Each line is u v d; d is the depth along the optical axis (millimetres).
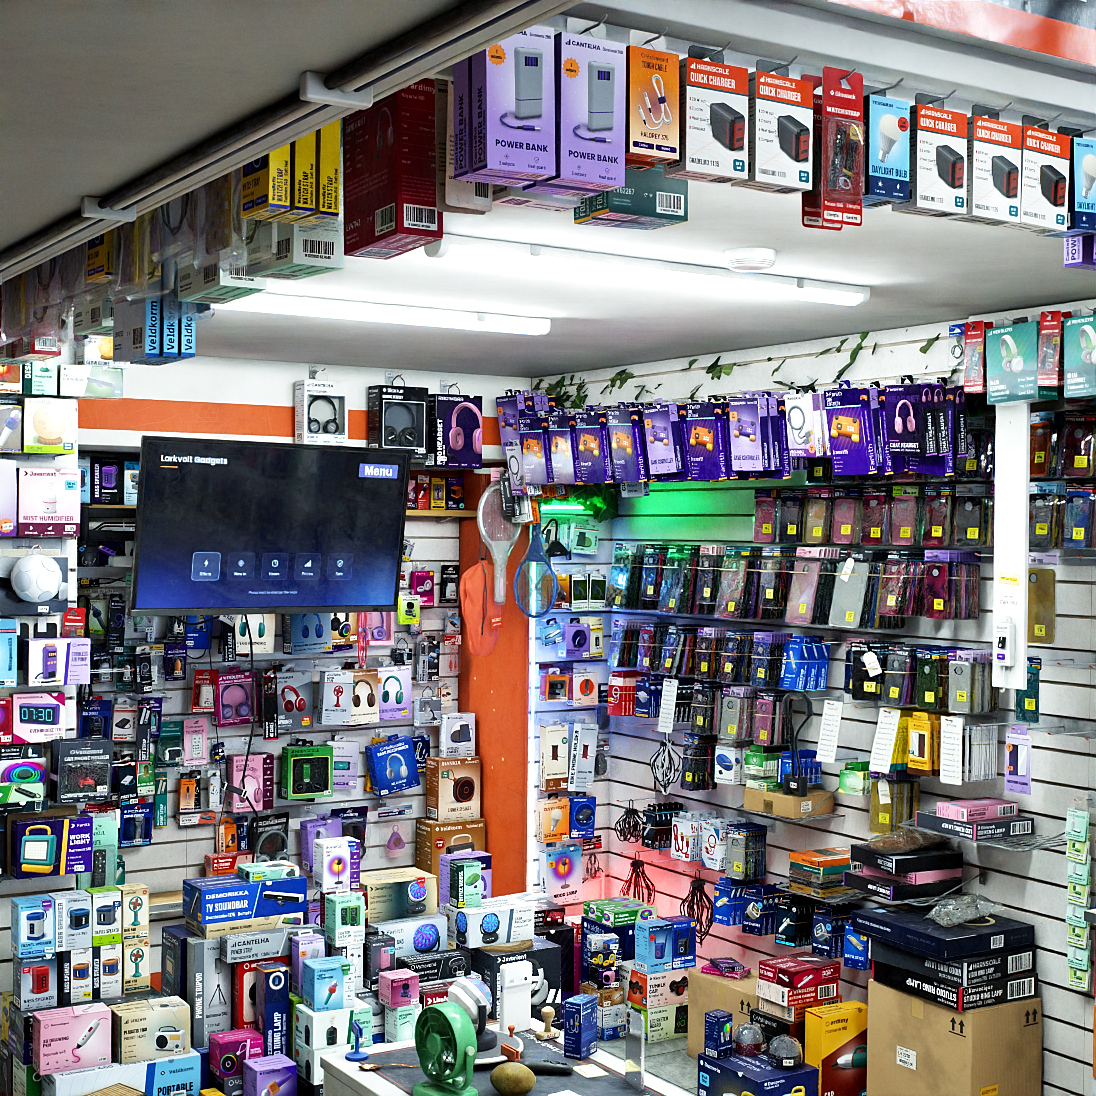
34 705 4973
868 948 5289
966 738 4907
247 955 4891
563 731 6522
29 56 960
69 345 5082
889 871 5015
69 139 1167
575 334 5083
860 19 2101
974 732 4916
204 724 6439
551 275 3904
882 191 2047
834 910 5457
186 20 889
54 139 1167
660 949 5827
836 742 5324
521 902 5325
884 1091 4983
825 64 2115
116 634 6077
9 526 4876
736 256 3506
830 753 5337
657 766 6545
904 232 3297
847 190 2015
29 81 1014
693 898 6099
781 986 5163
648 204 2012
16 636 4879
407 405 6167
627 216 2012
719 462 5226
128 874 6314
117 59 965
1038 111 2338
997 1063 4757
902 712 5140
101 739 5042
